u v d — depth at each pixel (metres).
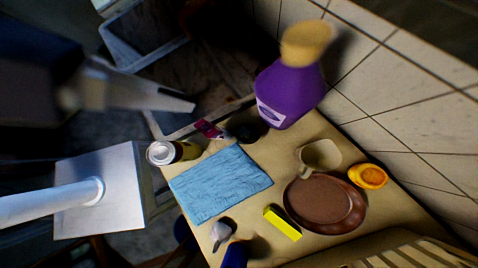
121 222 0.376
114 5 0.641
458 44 0.105
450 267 0.165
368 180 0.251
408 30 0.121
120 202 0.390
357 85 0.206
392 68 0.153
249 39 0.399
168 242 1.218
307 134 0.327
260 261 0.295
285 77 0.126
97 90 0.082
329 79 0.245
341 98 0.253
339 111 0.284
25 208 0.280
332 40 0.189
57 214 0.433
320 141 0.318
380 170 0.255
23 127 1.605
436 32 0.109
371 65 0.170
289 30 0.094
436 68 0.125
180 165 0.386
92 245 1.286
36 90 0.058
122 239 1.324
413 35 0.121
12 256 1.063
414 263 0.184
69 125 1.848
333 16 0.167
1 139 1.693
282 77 0.128
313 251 0.278
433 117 0.153
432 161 0.190
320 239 0.280
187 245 0.947
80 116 1.836
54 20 1.297
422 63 0.130
